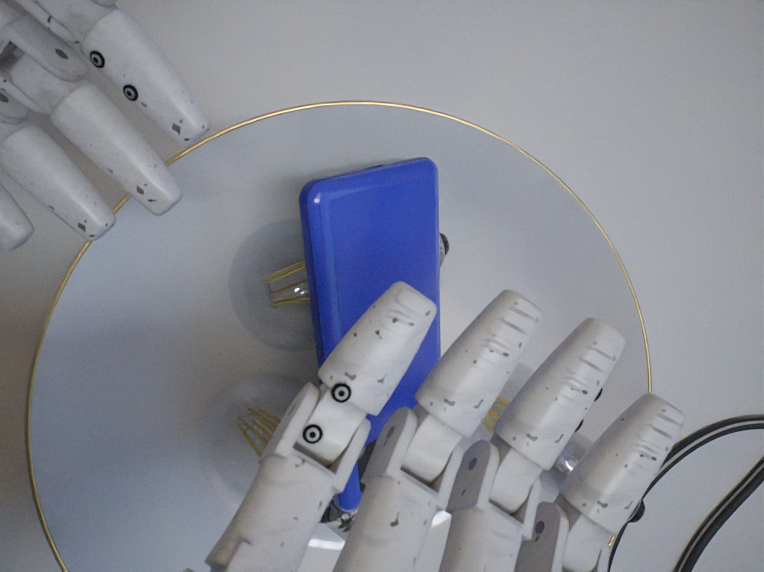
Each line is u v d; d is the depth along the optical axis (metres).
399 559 0.087
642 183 0.304
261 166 0.223
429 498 0.095
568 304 0.264
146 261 0.220
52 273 0.247
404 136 0.229
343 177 0.182
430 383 0.102
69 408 0.212
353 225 0.186
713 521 0.327
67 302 0.202
